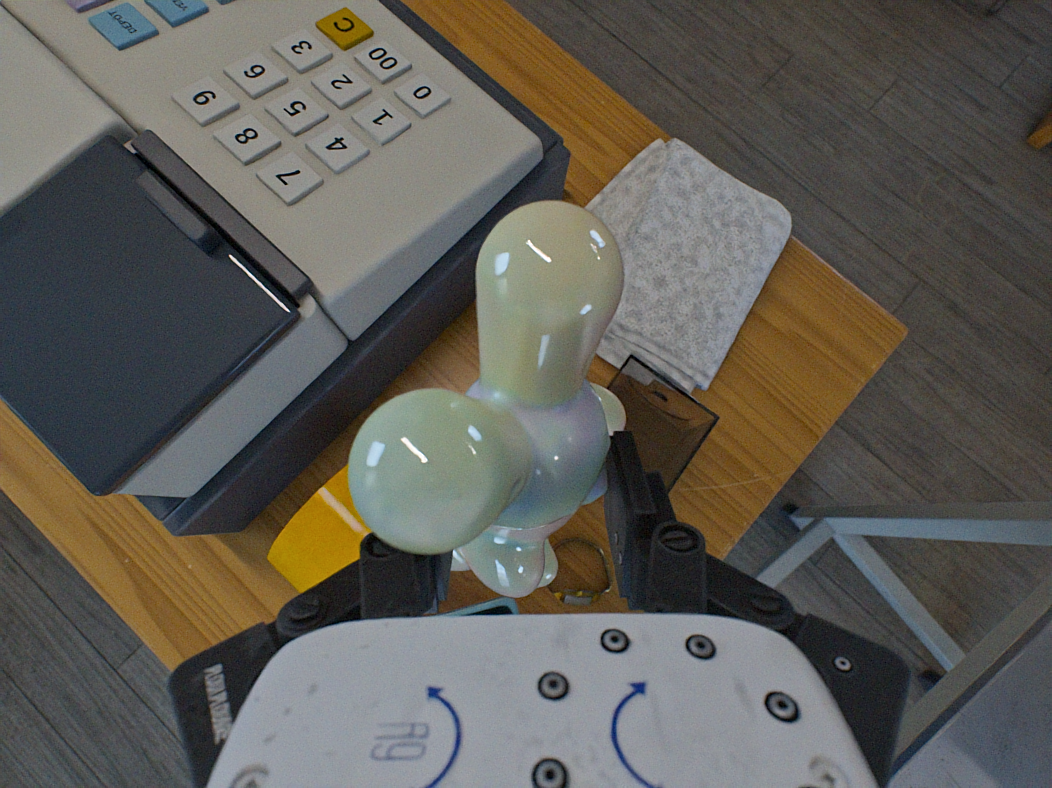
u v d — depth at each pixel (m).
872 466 1.434
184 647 0.457
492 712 0.095
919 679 1.322
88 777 1.247
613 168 0.554
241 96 0.378
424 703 0.097
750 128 1.618
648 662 0.104
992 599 1.379
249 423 0.368
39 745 1.257
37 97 0.339
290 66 0.394
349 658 0.107
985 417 1.469
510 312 0.123
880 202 1.583
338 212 0.360
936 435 1.455
